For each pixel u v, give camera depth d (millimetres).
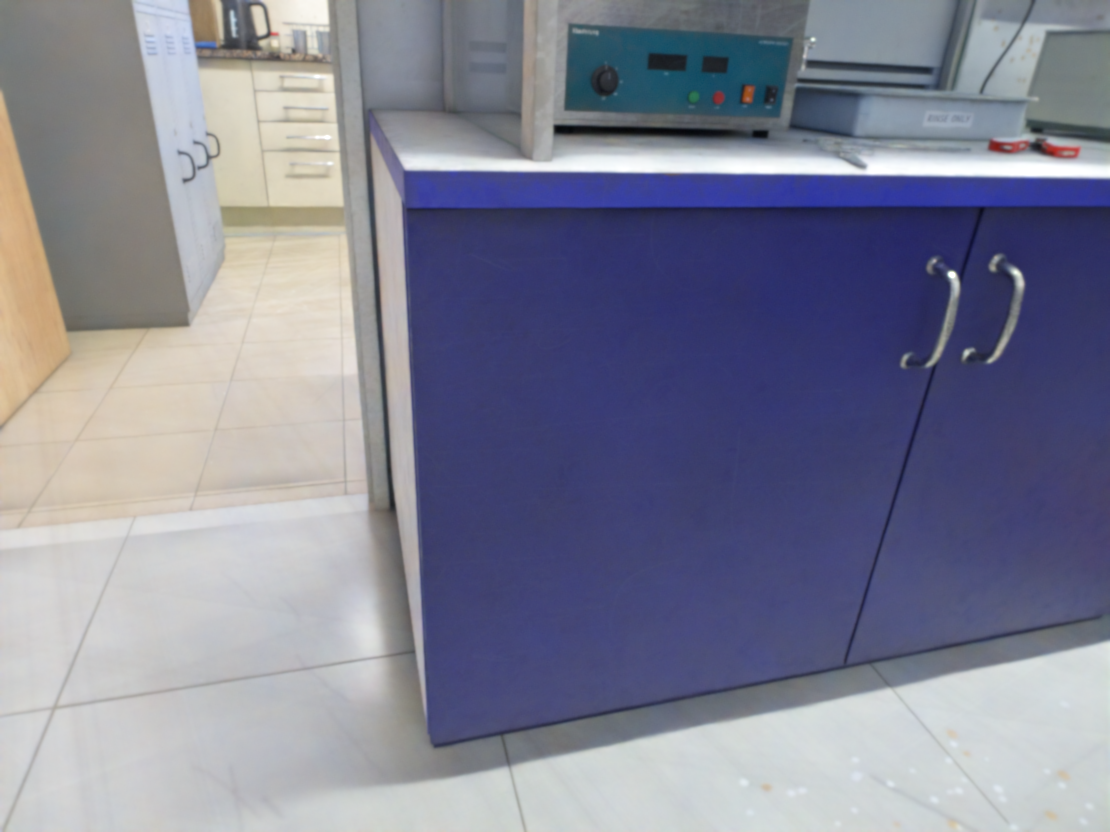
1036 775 983
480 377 692
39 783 906
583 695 930
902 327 800
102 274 2242
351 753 966
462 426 710
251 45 3283
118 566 1285
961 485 942
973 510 971
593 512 801
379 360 1335
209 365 2104
